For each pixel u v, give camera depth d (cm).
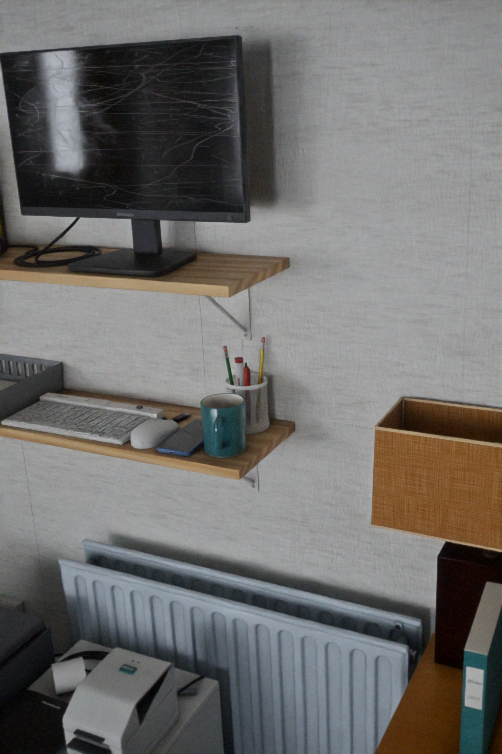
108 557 193.9
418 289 148.8
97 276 149.7
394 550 168.2
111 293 179.6
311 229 154.3
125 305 178.9
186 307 172.1
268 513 179.4
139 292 176.2
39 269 157.8
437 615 153.3
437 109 137.6
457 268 144.5
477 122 135.5
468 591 148.8
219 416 151.2
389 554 169.0
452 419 151.8
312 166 150.4
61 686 166.7
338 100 144.5
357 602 176.4
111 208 153.6
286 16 143.9
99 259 158.0
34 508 212.0
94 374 188.9
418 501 142.9
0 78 174.7
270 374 168.2
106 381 188.0
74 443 165.2
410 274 148.6
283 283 160.4
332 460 168.0
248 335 167.1
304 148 150.0
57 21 164.4
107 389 188.6
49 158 156.3
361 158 145.9
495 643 130.1
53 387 190.1
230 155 139.6
